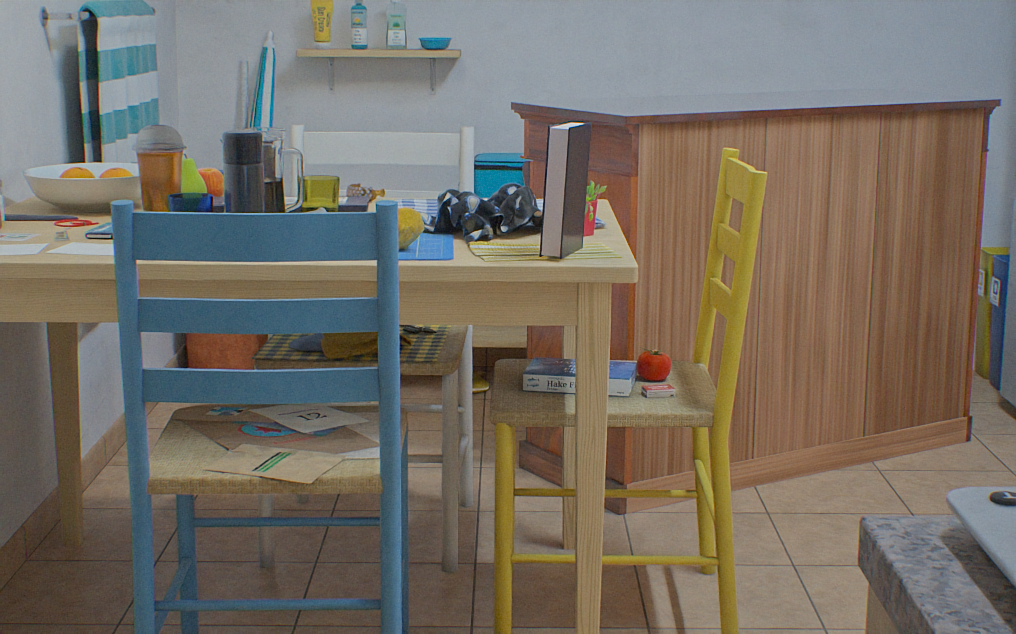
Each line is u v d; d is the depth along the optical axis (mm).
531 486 3765
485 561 3273
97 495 3676
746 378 3701
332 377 2324
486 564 3256
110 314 2554
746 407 3717
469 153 3459
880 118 3786
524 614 2998
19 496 3238
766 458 3777
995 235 4862
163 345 4594
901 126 3828
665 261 3509
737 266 2696
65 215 2924
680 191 3497
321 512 3569
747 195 2672
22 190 3243
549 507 3614
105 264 2495
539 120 3680
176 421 2677
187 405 4466
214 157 4814
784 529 3478
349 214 2255
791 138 3644
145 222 2249
